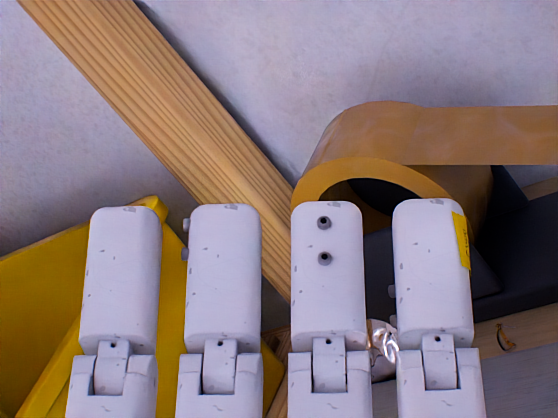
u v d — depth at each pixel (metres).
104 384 0.205
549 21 0.606
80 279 0.777
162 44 0.684
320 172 0.601
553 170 0.676
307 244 0.217
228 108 0.734
